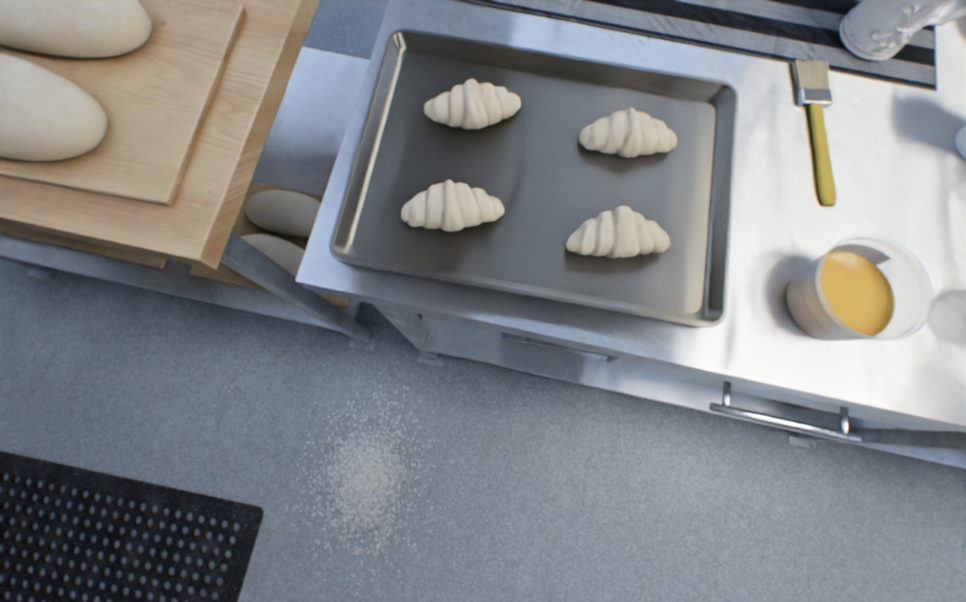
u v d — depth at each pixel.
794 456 1.366
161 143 0.567
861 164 0.590
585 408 1.390
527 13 0.638
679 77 0.590
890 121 0.606
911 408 0.516
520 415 1.382
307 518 1.304
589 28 0.634
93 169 0.557
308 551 1.283
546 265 0.547
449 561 1.283
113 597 1.238
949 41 0.639
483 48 0.600
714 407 0.615
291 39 0.635
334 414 1.374
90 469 1.326
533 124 0.593
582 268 0.546
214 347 1.416
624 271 0.546
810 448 1.369
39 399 1.370
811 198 0.577
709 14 0.641
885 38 0.590
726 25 0.637
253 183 1.298
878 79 0.620
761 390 0.637
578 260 0.549
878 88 0.618
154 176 0.556
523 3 0.641
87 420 1.358
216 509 1.297
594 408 1.390
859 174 0.586
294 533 1.294
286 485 1.324
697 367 0.523
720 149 0.583
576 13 0.638
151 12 0.614
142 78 0.589
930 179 0.586
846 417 0.616
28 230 1.254
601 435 1.372
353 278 0.542
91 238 0.558
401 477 1.334
